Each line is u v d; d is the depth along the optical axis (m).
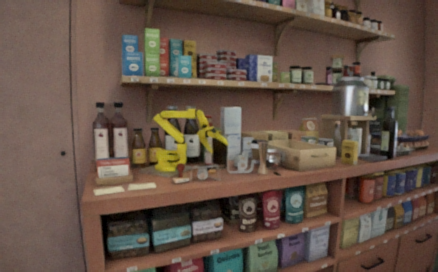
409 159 1.289
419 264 1.509
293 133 1.438
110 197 0.729
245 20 1.478
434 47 2.198
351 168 1.102
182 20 1.339
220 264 0.970
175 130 1.010
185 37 1.355
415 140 1.483
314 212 1.139
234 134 1.234
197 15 1.368
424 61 2.251
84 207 0.695
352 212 1.174
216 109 1.470
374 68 1.971
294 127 1.706
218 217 0.953
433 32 2.189
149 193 0.767
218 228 0.947
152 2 1.142
